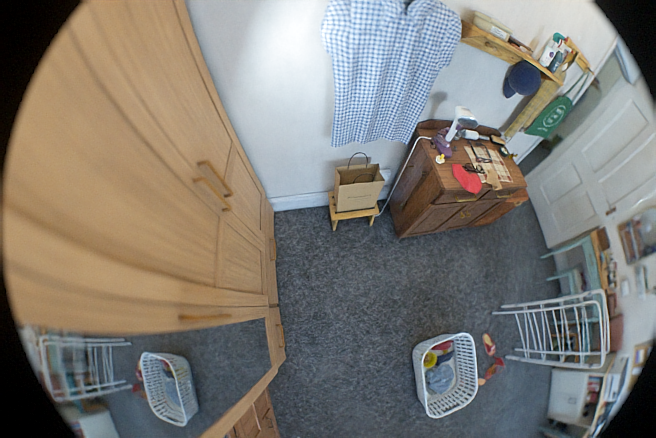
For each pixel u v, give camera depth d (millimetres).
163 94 292
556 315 1209
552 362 602
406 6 340
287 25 421
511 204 1202
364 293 1371
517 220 1663
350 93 649
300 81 647
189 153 437
